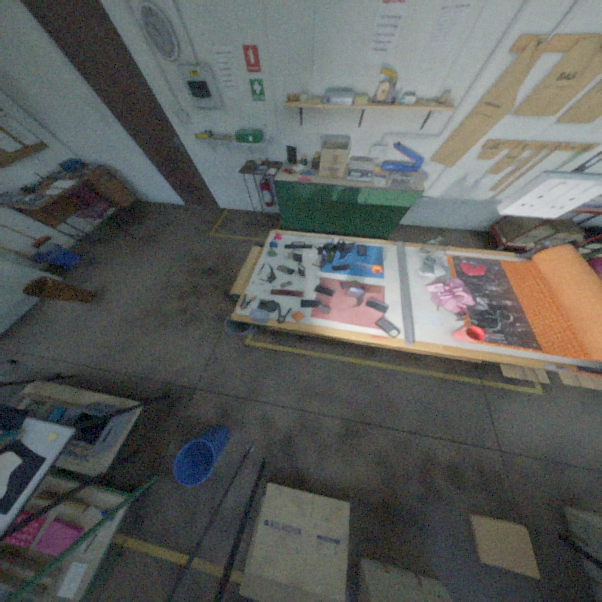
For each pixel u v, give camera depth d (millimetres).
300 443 1398
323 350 1766
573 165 1696
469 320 1006
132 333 1899
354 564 1093
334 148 1739
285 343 1810
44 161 2232
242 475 1309
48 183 2189
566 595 1022
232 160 2198
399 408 1503
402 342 950
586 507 1194
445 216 2480
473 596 1026
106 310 2050
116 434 1204
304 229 2629
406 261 1242
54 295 1774
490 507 1203
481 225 2527
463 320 993
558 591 1029
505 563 1070
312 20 1178
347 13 1134
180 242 2616
